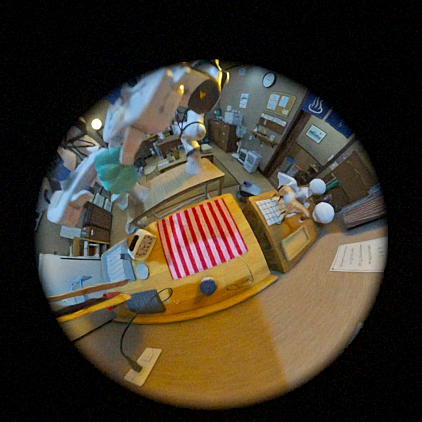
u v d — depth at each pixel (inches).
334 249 5.70
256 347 2.88
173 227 14.38
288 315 4.22
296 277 8.32
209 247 13.63
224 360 2.52
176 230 14.25
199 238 13.97
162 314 10.58
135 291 11.37
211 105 2.52
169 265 12.83
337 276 2.92
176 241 13.79
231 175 60.99
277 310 5.62
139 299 10.63
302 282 6.69
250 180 60.21
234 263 13.19
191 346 4.50
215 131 60.02
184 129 9.78
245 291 11.60
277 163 45.69
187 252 13.38
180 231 14.21
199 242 13.81
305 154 36.87
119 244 13.24
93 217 31.15
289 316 4.05
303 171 46.78
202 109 2.87
